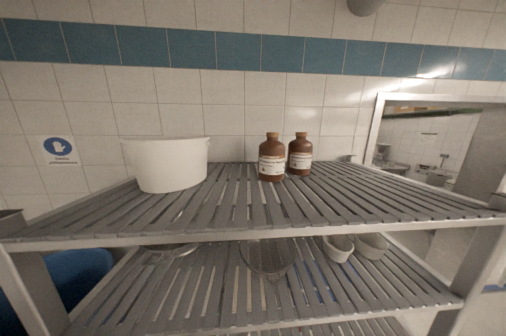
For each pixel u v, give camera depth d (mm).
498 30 610
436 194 335
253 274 364
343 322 448
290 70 581
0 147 564
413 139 2566
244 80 577
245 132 629
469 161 922
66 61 513
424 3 562
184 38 525
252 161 649
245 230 219
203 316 283
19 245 195
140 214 249
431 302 308
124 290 326
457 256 975
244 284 341
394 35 582
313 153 680
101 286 335
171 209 263
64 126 565
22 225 212
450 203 293
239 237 222
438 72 632
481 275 293
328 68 591
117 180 635
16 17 474
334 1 536
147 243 211
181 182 340
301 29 549
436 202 296
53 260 601
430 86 646
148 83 552
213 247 445
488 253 283
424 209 270
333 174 477
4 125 547
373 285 341
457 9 577
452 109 2015
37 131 561
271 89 594
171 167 316
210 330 269
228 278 354
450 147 2099
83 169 611
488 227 283
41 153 582
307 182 401
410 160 2613
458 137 2019
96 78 534
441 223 249
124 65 530
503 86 675
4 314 538
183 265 386
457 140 2029
